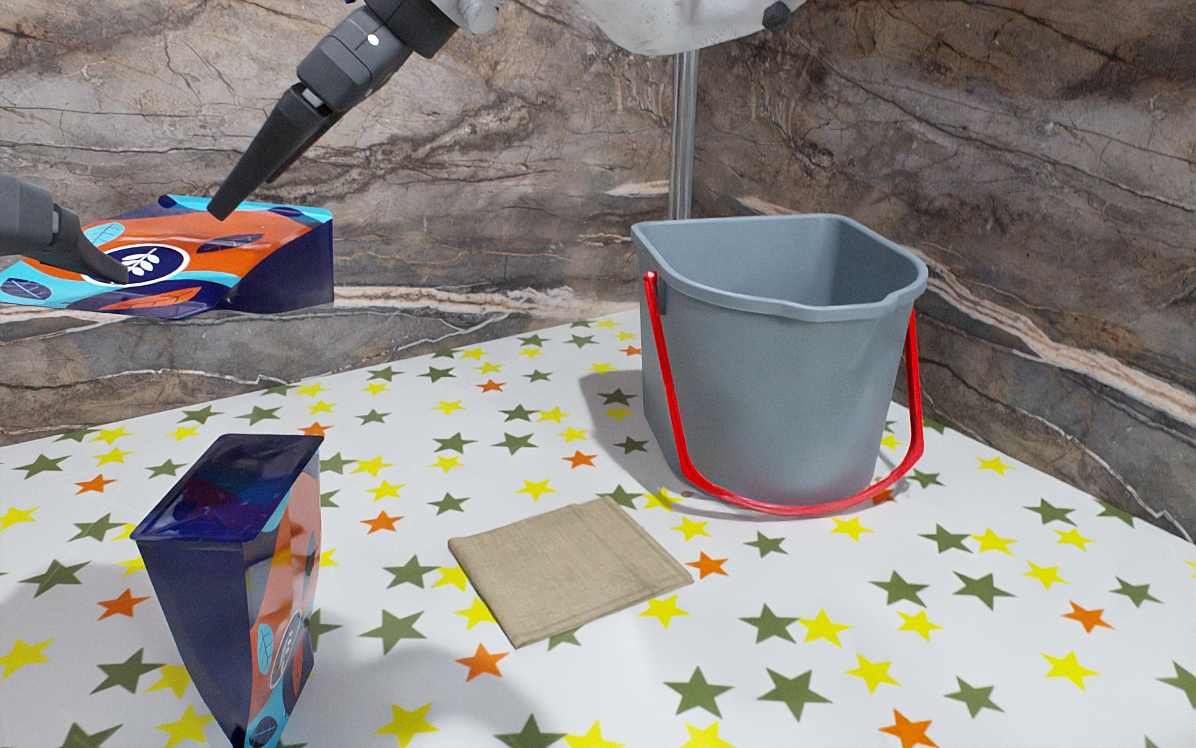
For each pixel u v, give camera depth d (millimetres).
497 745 687
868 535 950
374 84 501
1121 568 902
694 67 1436
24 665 760
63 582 863
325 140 1185
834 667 768
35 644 784
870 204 1205
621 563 891
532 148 1359
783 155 1323
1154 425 948
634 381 1305
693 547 925
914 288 898
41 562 891
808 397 913
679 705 726
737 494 989
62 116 1013
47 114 1004
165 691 734
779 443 942
